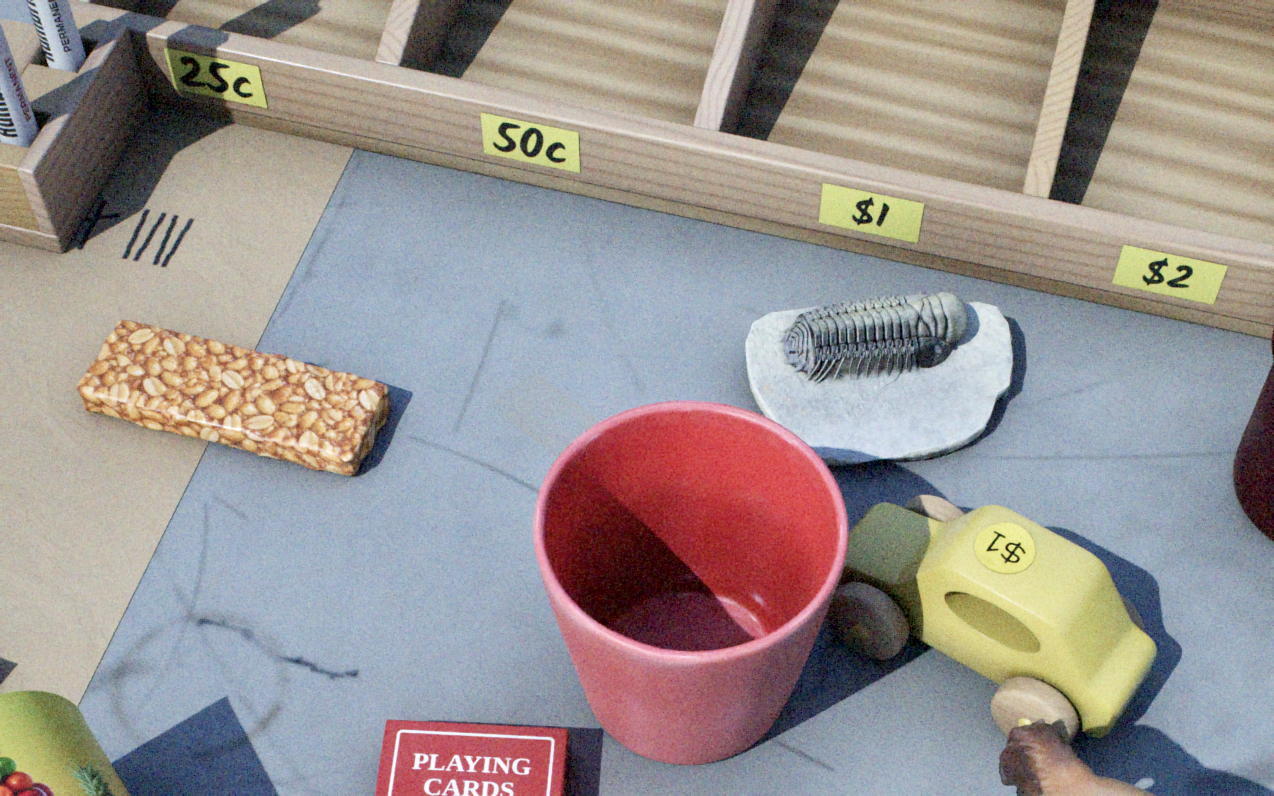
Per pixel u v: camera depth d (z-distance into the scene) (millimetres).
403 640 690
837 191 770
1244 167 818
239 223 794
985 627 659
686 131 773
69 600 692
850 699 684
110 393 725
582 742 670
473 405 748
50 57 771
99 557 703
